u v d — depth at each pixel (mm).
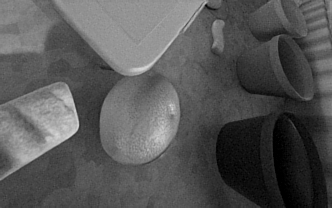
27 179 134
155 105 145
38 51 169
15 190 128
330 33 445
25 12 176
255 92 306
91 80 185
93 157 161
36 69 163
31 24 175
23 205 128
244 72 309
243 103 301
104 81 192
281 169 232
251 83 299
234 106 287
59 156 149
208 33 323
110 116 140
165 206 177
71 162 151
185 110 233
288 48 327
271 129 189
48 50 174
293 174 221
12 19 168
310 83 295
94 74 189
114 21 128
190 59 274
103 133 140
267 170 170
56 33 184
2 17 164
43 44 174
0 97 143
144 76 164
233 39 361
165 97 154
